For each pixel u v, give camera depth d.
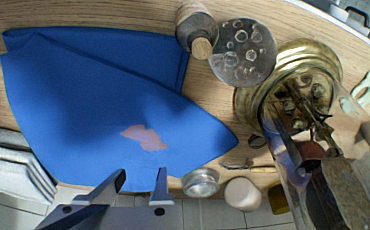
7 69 0.195
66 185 0.493
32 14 0.179
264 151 0.404
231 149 0.391
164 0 0.191
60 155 0.315
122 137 0.321
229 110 0.313
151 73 0.248
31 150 0.305
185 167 0.405
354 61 0.245
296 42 0.215
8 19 0.175
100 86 0.246
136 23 0.207
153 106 0.278
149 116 0.290
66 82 0.236
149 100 0.270
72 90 0.245
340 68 0.233
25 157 0.277
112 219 0.090
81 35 0.198
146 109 0.281
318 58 0.217
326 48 0.214
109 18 0.200
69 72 0.226
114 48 0.216
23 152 0.283
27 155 0.281
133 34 0.207
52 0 0.173
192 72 0.260
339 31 0.212
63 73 0.226
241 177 0.466
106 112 0.279
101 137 0.319
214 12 0.203
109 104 0.268
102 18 0.198
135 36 0.206
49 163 0.309
